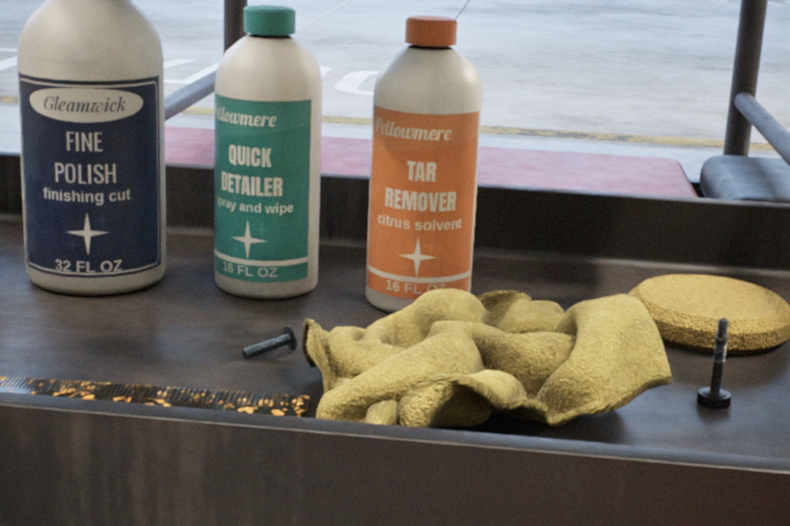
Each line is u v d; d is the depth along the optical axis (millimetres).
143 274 792
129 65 749
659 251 899
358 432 487
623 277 873
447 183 747
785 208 881
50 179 760
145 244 788
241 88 752
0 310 752
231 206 776
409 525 494
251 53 754
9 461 506
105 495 505
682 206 888
